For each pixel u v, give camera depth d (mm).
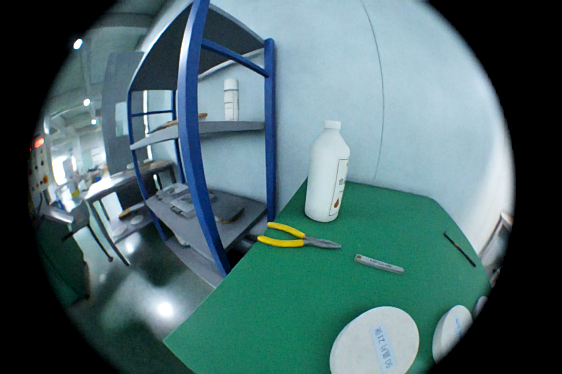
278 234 274
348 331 79
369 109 418
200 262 867
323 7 234
